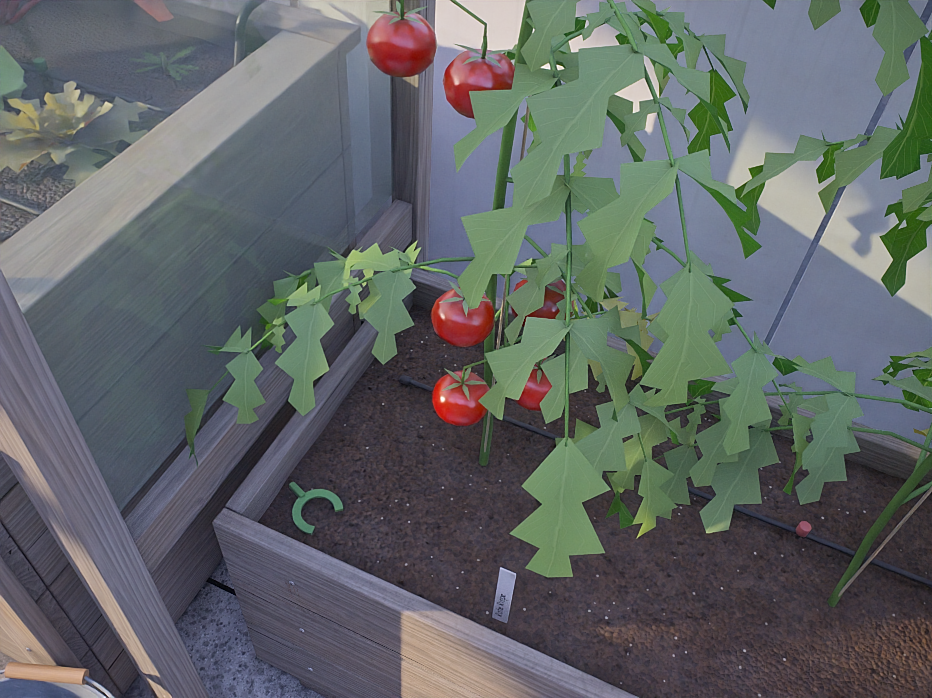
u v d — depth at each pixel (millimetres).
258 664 1246
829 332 1318
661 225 1316
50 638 938
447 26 1238
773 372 655
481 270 513
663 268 1371
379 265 787
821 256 1233
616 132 1238
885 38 544
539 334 481
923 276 1186
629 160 1261
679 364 474
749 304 1347
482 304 716
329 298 873
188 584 1259
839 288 1257
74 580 980
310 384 764
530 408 770
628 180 449
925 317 1229
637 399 704
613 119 531
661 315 441
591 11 1129
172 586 1213
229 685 1223
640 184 448
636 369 1011
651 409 714
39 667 953
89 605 1028
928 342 1255
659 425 773
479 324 709
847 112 1076
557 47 662
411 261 860
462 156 537
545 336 480
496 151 1354
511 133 686
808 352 1362
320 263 879
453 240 1532
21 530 861
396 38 574
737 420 663
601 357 486
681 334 459
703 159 455
